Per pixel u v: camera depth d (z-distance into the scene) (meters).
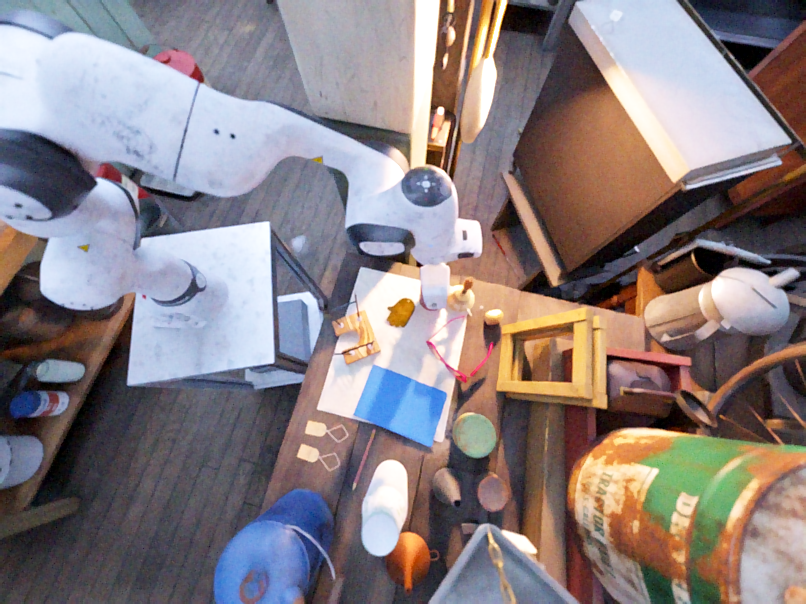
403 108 0.487
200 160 0.328
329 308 0.906
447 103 0.918
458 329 0.888
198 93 0.319
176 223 1.789
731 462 0.363
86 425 1.540
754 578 0.289
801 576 0.280
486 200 1.919
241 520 1.424
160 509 1.436
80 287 0.527
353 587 0.714
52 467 1.485
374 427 0.813
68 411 1.370
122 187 0.601
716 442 0.428
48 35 0.317
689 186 0.727
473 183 1.955
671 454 0.441
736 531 0.307
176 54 1.820
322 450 0.797
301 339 1.413
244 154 0.347
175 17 2.385
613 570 0.457
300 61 0.454
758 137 0.702
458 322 0.894
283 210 1.896
